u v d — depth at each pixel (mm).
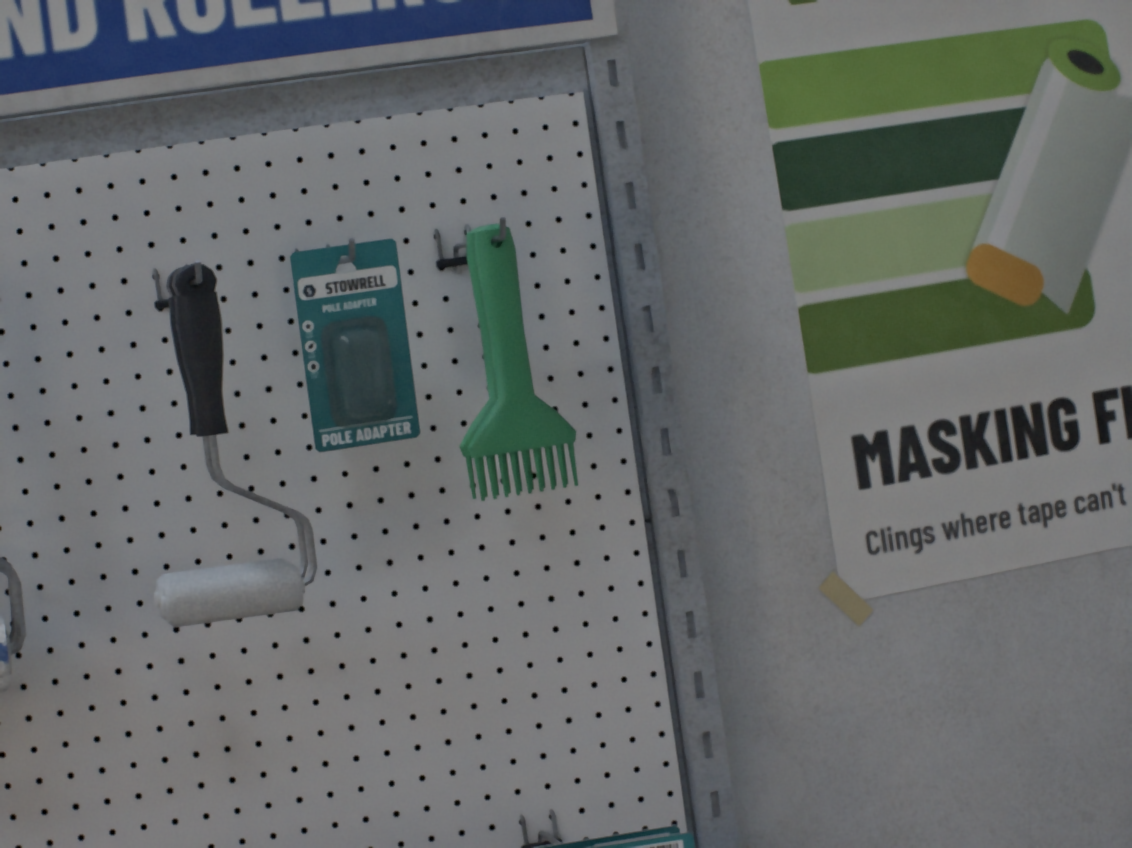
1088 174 2363
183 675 2131
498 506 2190
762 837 2305
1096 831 2381
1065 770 2372
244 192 2135
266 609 1993
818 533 2311
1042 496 2358
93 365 2109
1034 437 2355
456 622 2183
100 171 2107
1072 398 2363
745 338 2291
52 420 2102
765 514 2299
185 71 2098
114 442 2114
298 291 2010
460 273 2173
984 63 2337
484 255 2032
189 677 2132
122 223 2112
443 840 2185
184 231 2124
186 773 2133
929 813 2341
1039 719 2364
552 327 2197
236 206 2134
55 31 2073
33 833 2105
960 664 2345
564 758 2207
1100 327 2368
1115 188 2369
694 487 2283
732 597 2293
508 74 2194
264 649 2146
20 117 2102
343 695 2163
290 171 2143
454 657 2184
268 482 2144
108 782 2119
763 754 2303
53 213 2099
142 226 2116
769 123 2290
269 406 2143
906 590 2329
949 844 2346
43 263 2098
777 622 2304
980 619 2348
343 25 2127
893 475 2324
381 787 2171
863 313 2314
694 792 2229
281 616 2149
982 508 2345
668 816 2230
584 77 2209
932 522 2334
